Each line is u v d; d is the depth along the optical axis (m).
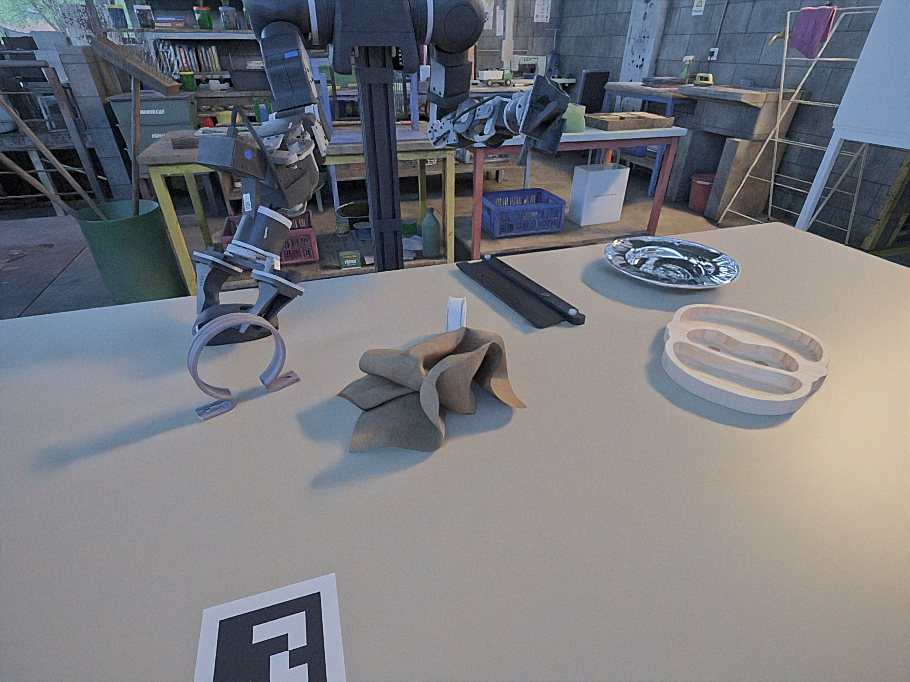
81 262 2.810
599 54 5.272
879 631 0.294
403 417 0.451
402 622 0.297
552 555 0.336
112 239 1.905
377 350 0.471
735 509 0.370
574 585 0.318
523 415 0.463
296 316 0.628
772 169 3.304
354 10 0.765
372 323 0.613
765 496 0.381
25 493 0.380
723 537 0.349
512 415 0.463
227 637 0.289
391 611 0.303
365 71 0.839
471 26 0.834
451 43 0.847
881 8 1.955
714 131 3.520
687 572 0.326
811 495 0.382
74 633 0.291
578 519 0.362
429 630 0.293
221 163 0.504
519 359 0.545
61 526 0.355
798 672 0.274
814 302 0.668
